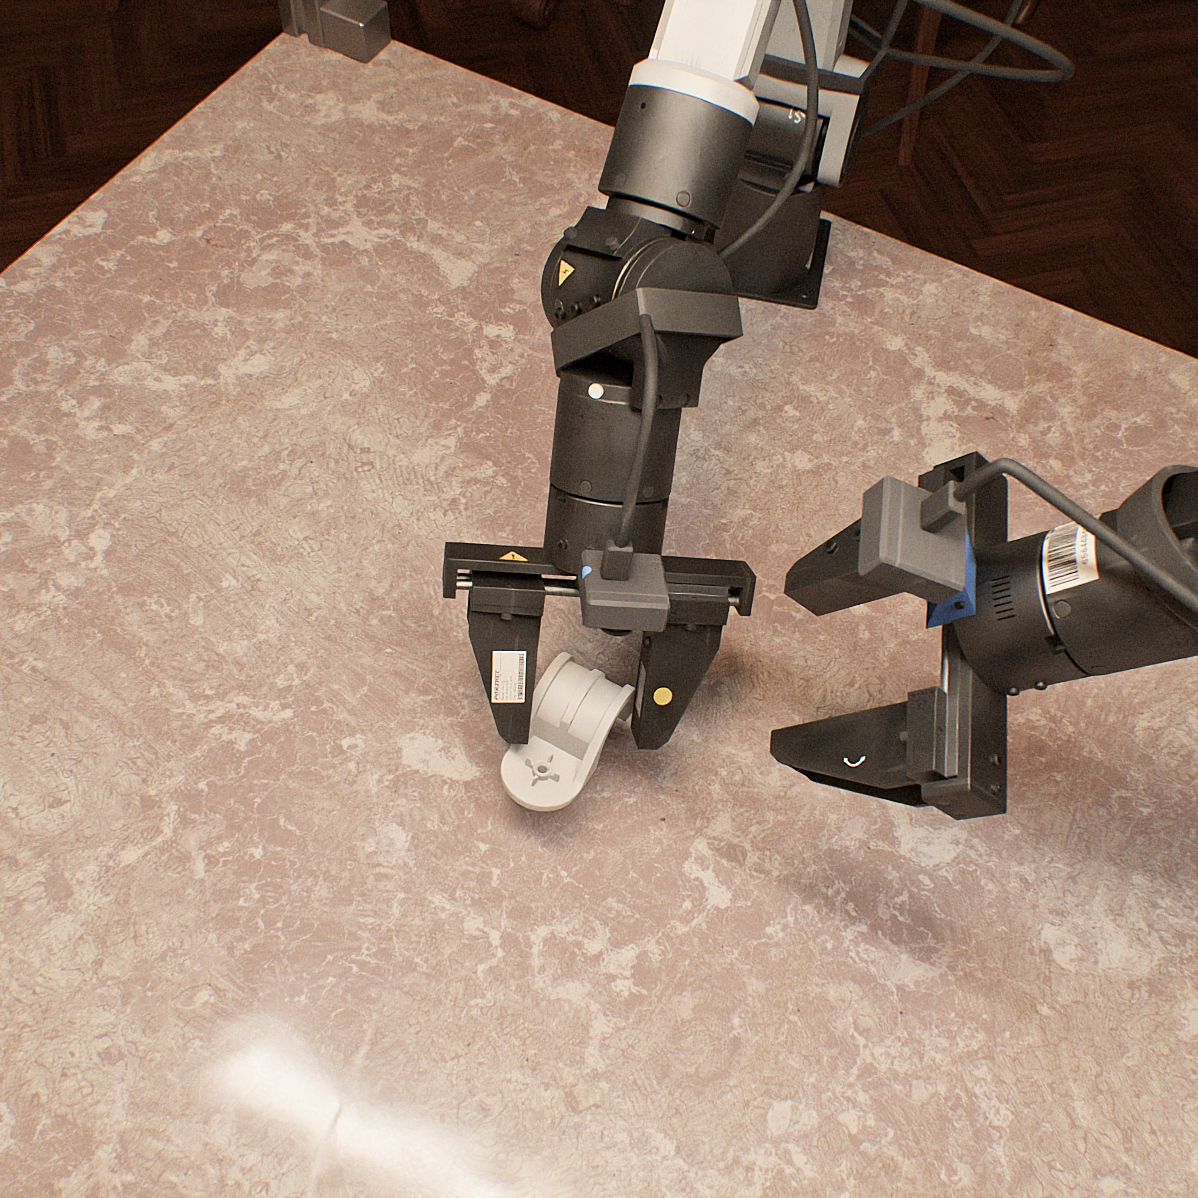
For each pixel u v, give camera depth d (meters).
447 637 0.789
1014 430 0.893
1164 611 0.459
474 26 2.506
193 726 0.751
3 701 0.755
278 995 0.673
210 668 0.771
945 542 0.481
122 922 0.689
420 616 0.796
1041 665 0.497
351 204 0.985
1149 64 2.528
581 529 0.625
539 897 0.706
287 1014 0.668
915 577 0.473
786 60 0.793
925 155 2.360
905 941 0.701
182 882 0.702
